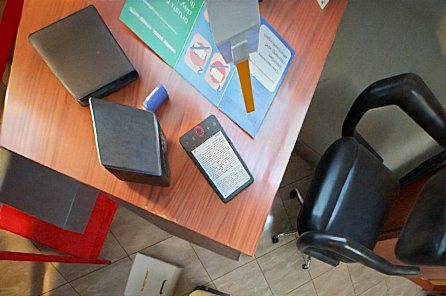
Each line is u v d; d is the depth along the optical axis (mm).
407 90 502
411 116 555
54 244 760
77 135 301
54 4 263
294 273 1271
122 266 969
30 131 285
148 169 298
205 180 368
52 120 289
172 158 344
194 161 349
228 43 187
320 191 665
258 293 1227
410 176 868
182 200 364
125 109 274
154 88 315
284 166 405
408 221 674
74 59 271
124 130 279
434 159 766
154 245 990
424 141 765
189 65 320
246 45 181
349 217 706
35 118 283
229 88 344
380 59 581
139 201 345
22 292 876
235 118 356
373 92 538
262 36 340
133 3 281
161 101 315
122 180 327
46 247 864
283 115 382
